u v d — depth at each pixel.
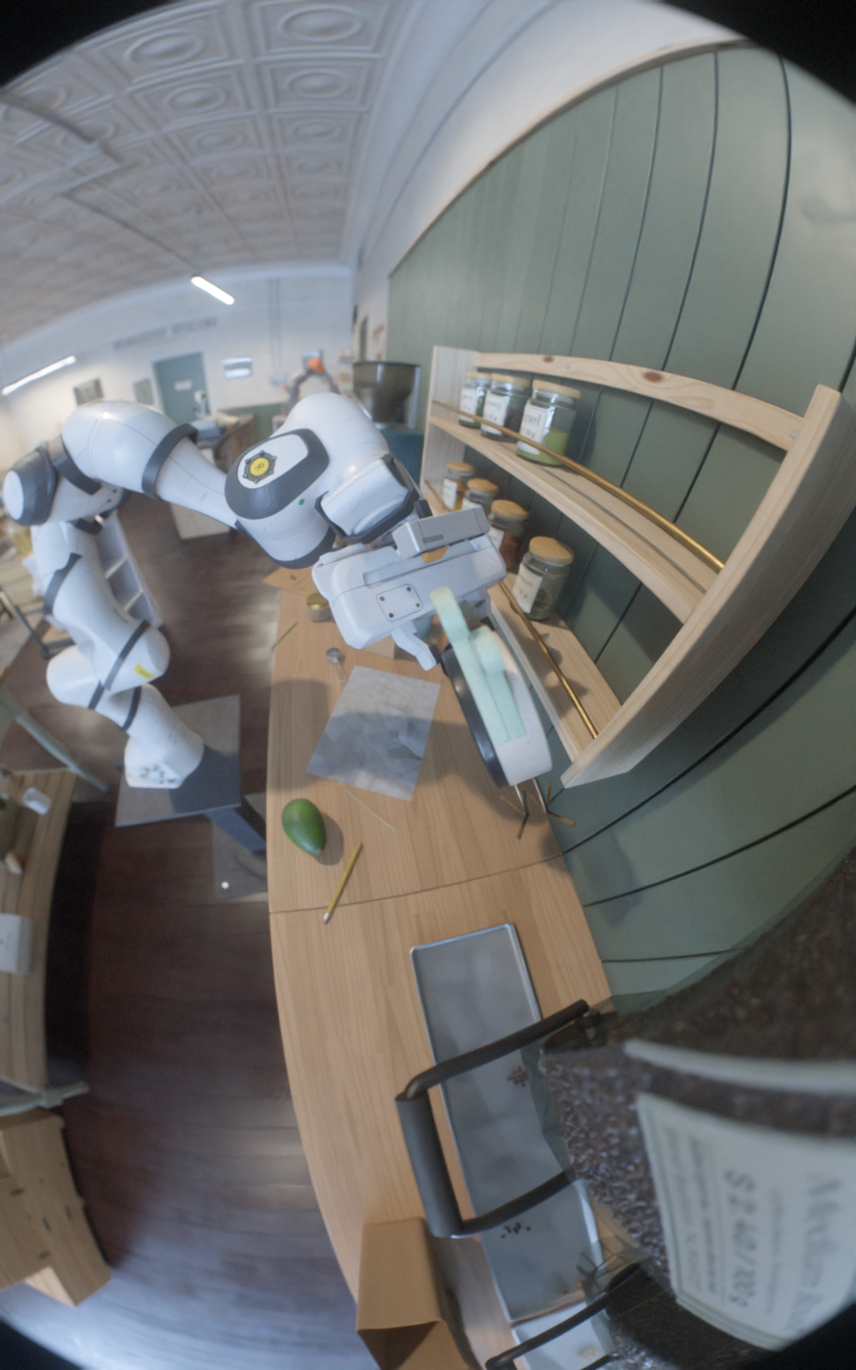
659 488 0.285
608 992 0.415
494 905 0.508
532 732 0.213
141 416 0.257
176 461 0.316
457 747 0.696
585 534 0.419
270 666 1.994
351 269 2.857
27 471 0.236
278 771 0.626
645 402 0.261
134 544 2.995
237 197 0.915
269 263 2.526
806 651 0.176
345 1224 0.167
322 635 0.874
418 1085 0.119
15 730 1.478
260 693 1.860
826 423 0.074
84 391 3.076
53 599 0.384
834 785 0.155
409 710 0.744
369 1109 0.300
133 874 1.168
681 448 0.243
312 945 0.447
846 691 0.146
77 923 0.971
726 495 0.215
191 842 1.307
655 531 0.284
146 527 3.275
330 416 0.275
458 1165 0.246
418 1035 0.377
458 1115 0.298
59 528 0.351
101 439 0.247
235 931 1.114
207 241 1.531
